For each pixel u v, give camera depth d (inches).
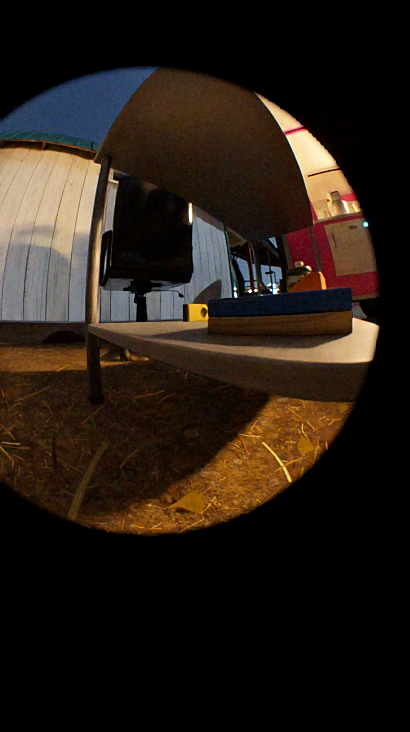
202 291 90.61
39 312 45.94
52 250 49.27
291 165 13.52
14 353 29.18
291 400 10.59
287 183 17.88
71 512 2.38
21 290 42.91
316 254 27.18
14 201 40.31
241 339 4.98
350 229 18.09
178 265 36.36
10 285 40.79
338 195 20.07
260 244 165.70
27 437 7.33
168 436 9.83
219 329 6.60
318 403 7.89
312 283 9.11
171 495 4.36
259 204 26.56
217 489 4.20
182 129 13.21
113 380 21.61
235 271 85.84
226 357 3.39
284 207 24.94
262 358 2.69
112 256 31.26
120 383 20.64
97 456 7.36
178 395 16.87
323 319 3.37
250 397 13.78
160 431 10.53
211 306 6.97
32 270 45.24
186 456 7.47
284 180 17.51
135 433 10.30
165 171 21.55
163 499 4.11
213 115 10.10
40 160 44.21
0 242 38.51
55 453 6.73
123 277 33.68
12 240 41.06
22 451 5.71
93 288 15.95
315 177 40.77
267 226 34.57
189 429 10.48
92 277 15.96
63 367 25.11
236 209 30.13
